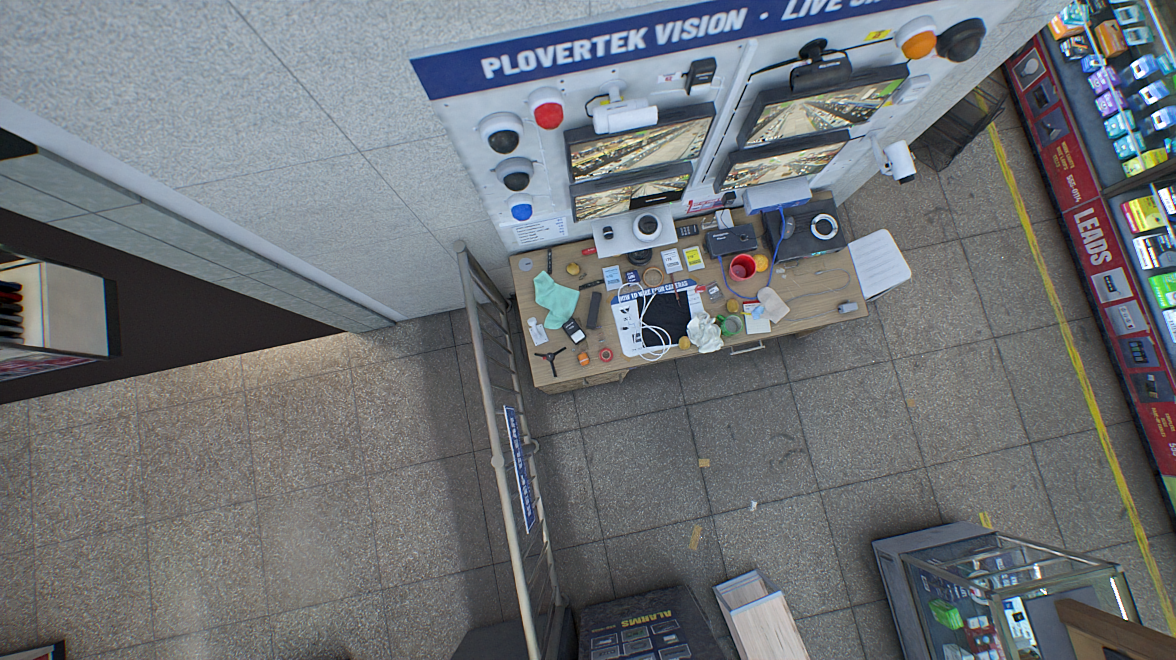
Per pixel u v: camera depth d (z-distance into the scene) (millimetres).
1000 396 3067
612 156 1523
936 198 3266
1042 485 2985
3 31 861
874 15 1268
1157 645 1621
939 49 1415
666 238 2170
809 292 2353
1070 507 2966
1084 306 3152
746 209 2240
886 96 1522
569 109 1378
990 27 1423
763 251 2385
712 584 2907
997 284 3176
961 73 1674
